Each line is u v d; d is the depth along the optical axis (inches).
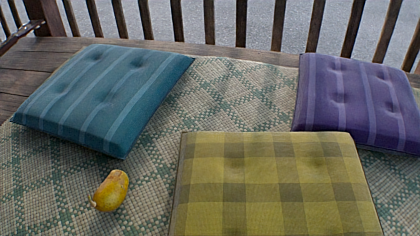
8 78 35.77
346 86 27.53
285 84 32.41
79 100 26.82
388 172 23.01
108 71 30.31
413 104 25.90
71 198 21.65
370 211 17.90
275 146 22.10
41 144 26.07
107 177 21.25
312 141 22.40
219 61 36.09
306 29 79.82
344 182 19.50
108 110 25.65
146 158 24.81
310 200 18.52
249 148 22.05
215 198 18.76
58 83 29.23
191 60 33.95
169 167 24.08
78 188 22.40
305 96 27.07
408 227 19.05
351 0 100.68
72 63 32.28
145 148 25.67
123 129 24.30
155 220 20.44
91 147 24.03
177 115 28.85
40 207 20.85
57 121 25.17
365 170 23.30
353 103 25.78
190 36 76.88
